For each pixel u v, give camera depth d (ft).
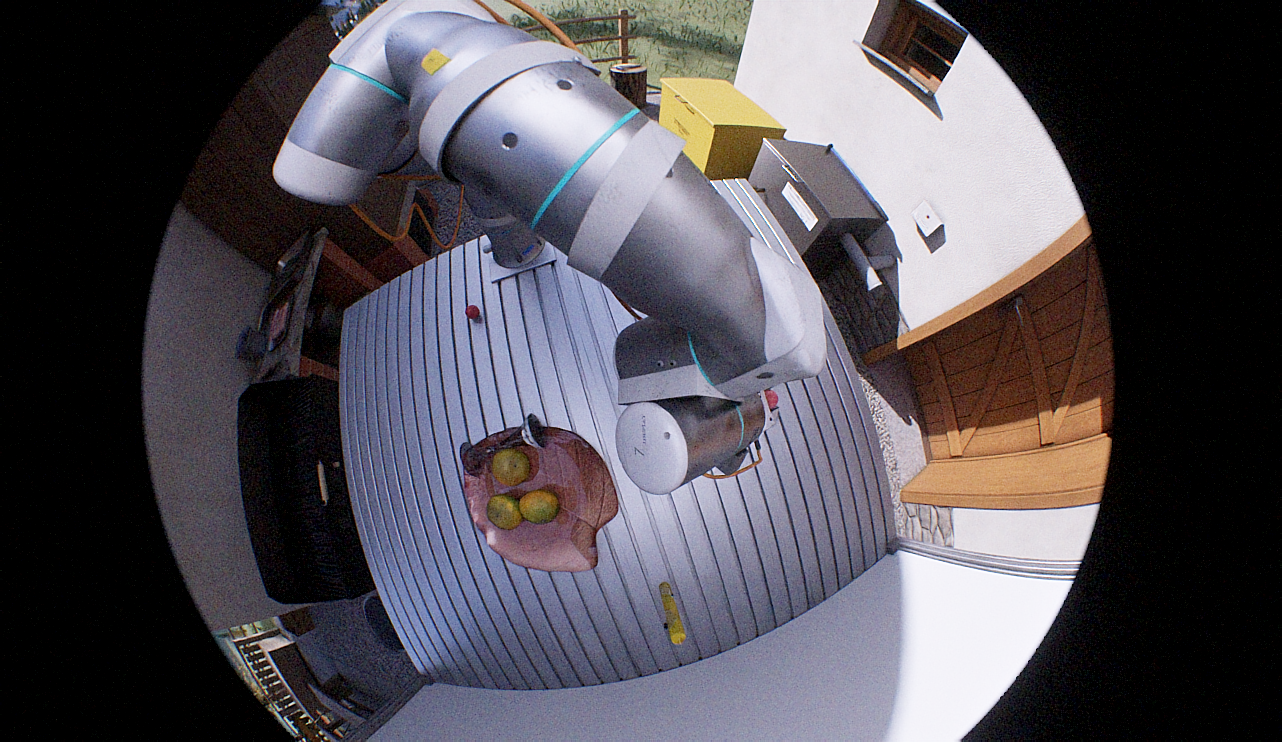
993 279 1.585
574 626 1.700
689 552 1.830
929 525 3.336
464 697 1.260
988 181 0.976
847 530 1.802
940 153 1.525
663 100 4.830
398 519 1.821
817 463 1.944
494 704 1.232
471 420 2.028
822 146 3.435
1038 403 1.334
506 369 2.119
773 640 1.493
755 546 1.846
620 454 1.002
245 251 1.499
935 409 4.198
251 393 1.482
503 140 0.321
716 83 4.330
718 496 1.942
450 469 1.938
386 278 4.484
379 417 2.022
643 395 0.937
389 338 2.196
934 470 3.937
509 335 2.184
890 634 0.876
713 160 4.646
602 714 1.154
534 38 0.246
